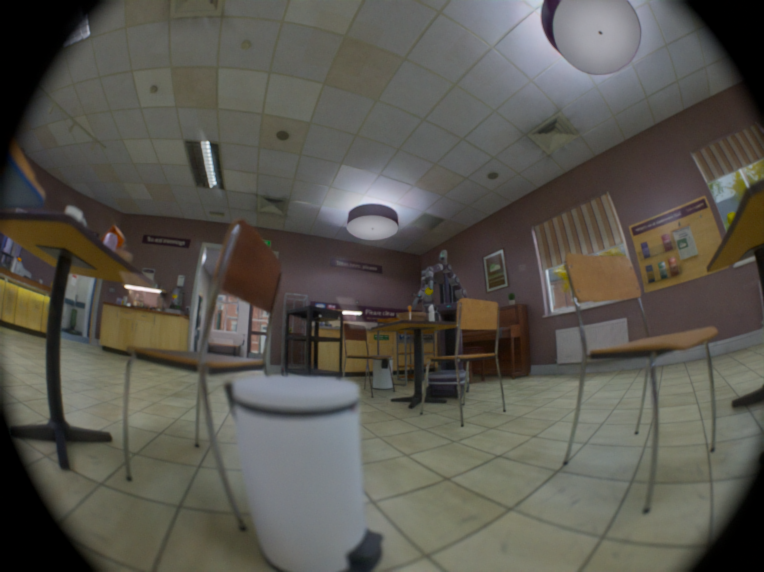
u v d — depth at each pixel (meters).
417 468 0.839
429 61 1.682
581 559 0.183
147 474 0.372
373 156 3.090
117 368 1.545
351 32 1.357
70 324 2.556
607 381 1.778
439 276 5.882
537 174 3.203
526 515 0.418
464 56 1.582
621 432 0.696
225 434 0.965
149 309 3.139
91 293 3.383
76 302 2.917
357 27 1.310
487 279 4.501
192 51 1.050
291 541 0.262
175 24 0.663
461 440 1.128
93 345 2.323
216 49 1.158
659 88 0.976
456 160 3.132
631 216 2.112
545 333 3.286
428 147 2.914
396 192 3.937
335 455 0.351
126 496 0.219
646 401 0.906
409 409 1.931
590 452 0.649
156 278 3.493
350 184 3.691
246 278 0.647
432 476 0.760
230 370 0.577
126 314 2.643
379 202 4.226
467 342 4.404
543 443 0.887
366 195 4.017
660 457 0.364
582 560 0.179
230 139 2.396
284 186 3.586
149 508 0.240
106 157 1.662
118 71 0.688
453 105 2.212
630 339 2.069
